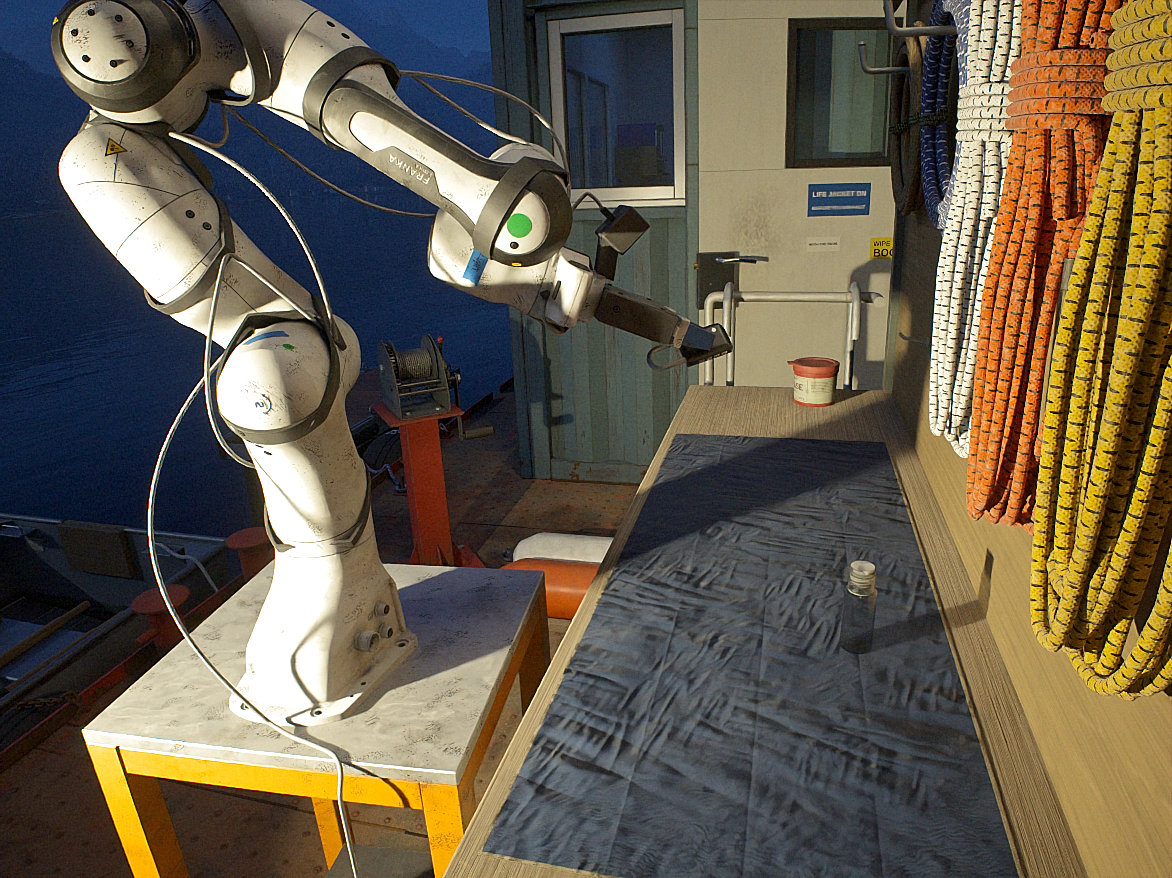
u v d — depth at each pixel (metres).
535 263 0.762
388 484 3.532
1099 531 0.387
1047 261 0.545
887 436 1.478
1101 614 0.409
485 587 1.013
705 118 2.504
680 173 2.937
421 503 2.519
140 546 3.322
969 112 0.690
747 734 0.701
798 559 1.019
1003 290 0.563
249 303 0.767
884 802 0.613
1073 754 0.579
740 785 0.641
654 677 0.790
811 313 2.717
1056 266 0.516
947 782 0.630
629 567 1.018
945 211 1.001
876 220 2.616
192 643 0.716
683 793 0.635
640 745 0.694
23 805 1.671
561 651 0.842
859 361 2.775
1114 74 0.362
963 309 0.736
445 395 2.425
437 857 0.729
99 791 1.717
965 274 0.717
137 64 0.620
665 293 3.133
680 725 0.717
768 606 0.911
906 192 1.338
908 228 1.574
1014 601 0.759
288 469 0.756
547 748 0.694
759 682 0.774
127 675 2.151
